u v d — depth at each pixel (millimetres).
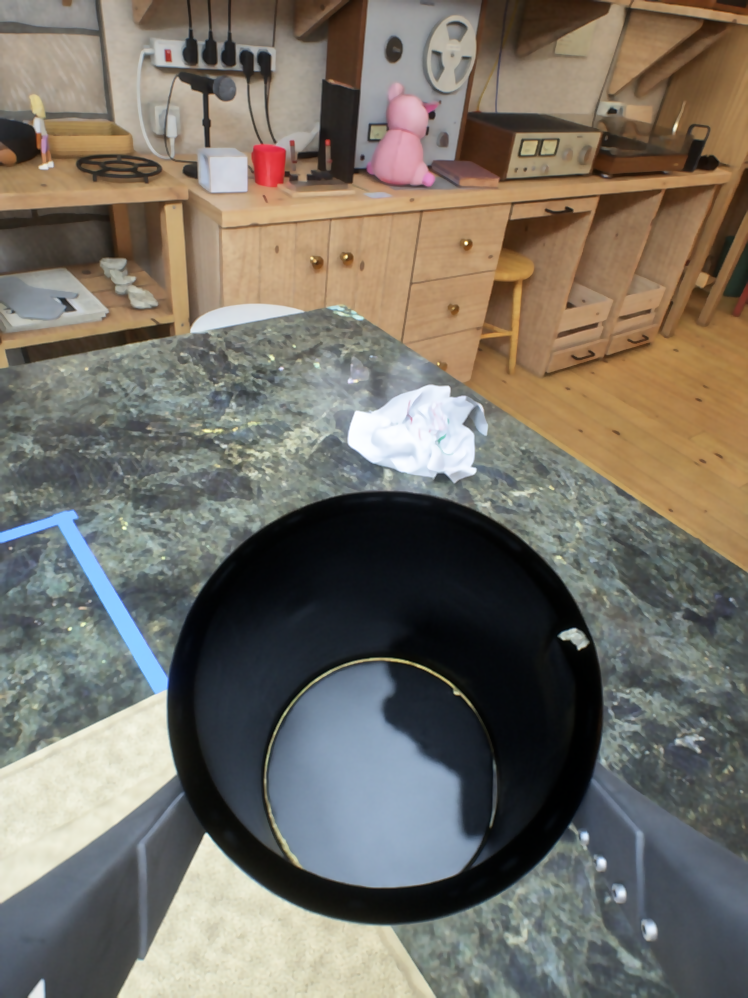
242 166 1517
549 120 2177
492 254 2040
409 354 941
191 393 789
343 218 1641
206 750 123
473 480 716
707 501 2098
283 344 919
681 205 2751
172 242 1479
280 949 351
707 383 2794
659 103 2849
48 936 73
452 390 871
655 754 475
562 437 2304
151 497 632
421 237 1829
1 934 73
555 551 639
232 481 666
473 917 378
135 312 1567
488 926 375
